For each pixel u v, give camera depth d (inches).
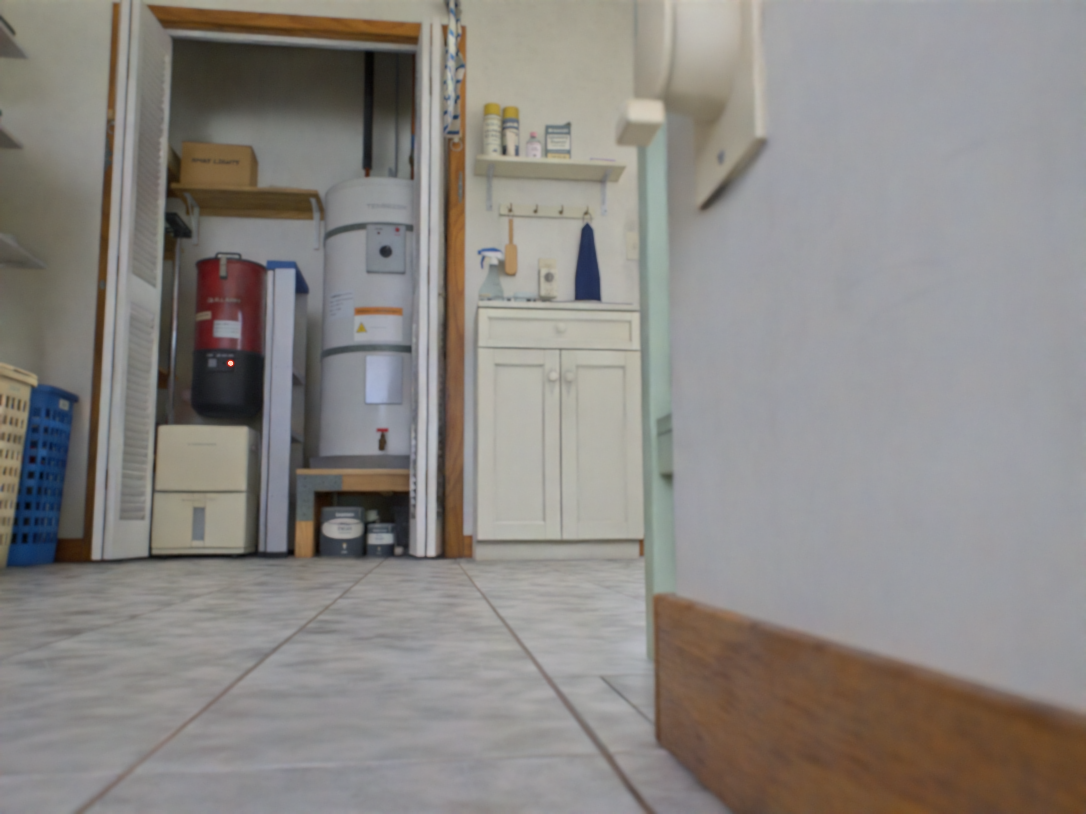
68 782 17.69
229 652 35.52
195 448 133.97
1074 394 7.97
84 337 129.54
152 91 132.22
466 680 28.85
